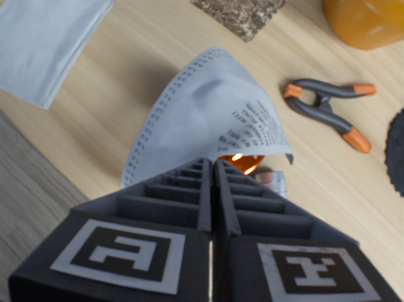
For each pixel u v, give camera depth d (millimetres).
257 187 89
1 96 284
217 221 81
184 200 77
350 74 319
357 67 322
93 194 280
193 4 313
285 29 319
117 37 302
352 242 53
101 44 300
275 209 77
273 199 78
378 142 312
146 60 301
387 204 304
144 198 66
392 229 301
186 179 88
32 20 293
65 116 287
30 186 1129
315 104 310
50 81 277
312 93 312
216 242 75
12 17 292
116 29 303
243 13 317
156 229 51
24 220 1108
